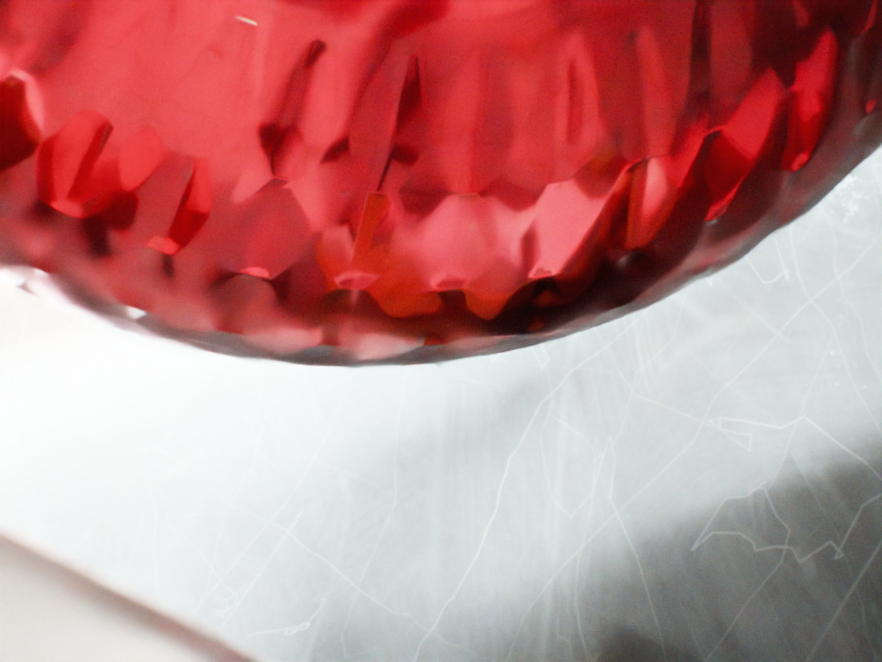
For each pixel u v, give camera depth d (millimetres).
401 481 368
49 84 269
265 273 289
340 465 366
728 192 298
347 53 261
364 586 366
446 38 261
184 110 267
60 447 357
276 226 281
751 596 379
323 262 286
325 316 297
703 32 273
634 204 291
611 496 375
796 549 381
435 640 368
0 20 265
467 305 298
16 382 356
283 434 364
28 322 357
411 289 293
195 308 297
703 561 378
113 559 358
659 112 278
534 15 262
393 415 368
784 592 380
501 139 273
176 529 360
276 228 282
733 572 378
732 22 273
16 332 356
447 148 272
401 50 262
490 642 370
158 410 360
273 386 364
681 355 378
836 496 383
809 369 382
